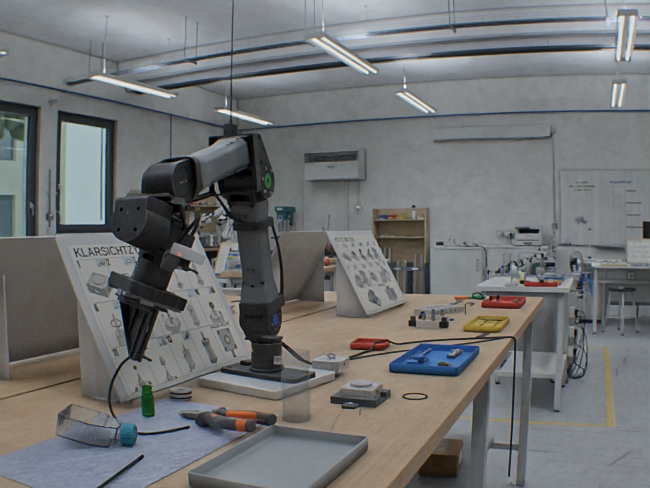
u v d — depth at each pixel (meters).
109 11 6.601
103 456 0.822
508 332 1.864
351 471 0.794
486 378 1.381
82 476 0.744
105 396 1.124
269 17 7.177
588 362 5.429
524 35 6.760
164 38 7.811
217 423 0.938
